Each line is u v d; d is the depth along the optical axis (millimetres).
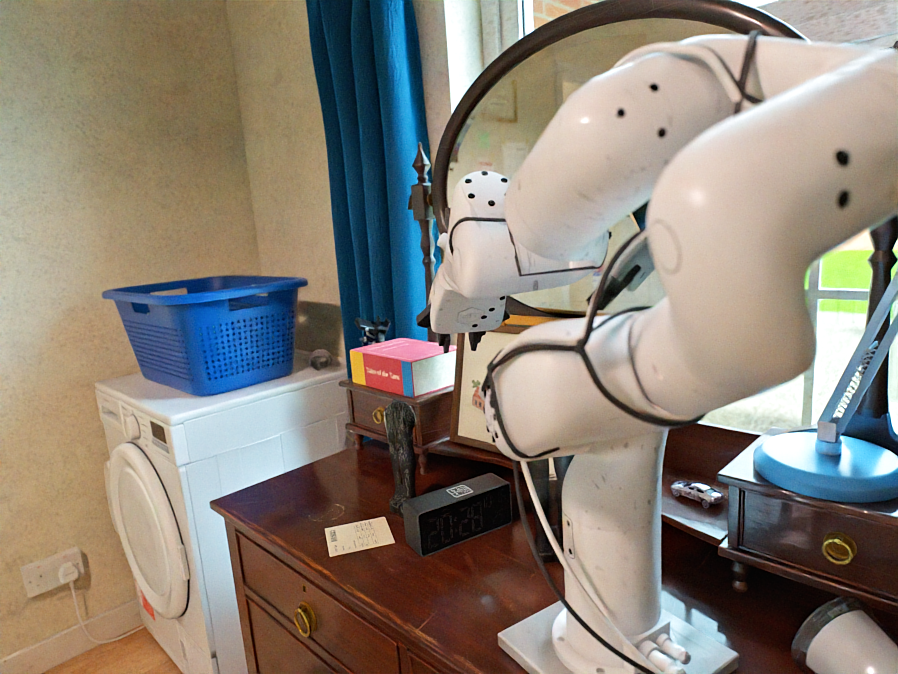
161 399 1518
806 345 286
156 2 1848
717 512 788
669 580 746
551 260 613
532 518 922
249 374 1568
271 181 2006
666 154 358
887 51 302
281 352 1625
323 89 1482
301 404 1600
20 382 1687
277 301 1580
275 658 1020
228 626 1507
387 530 916
